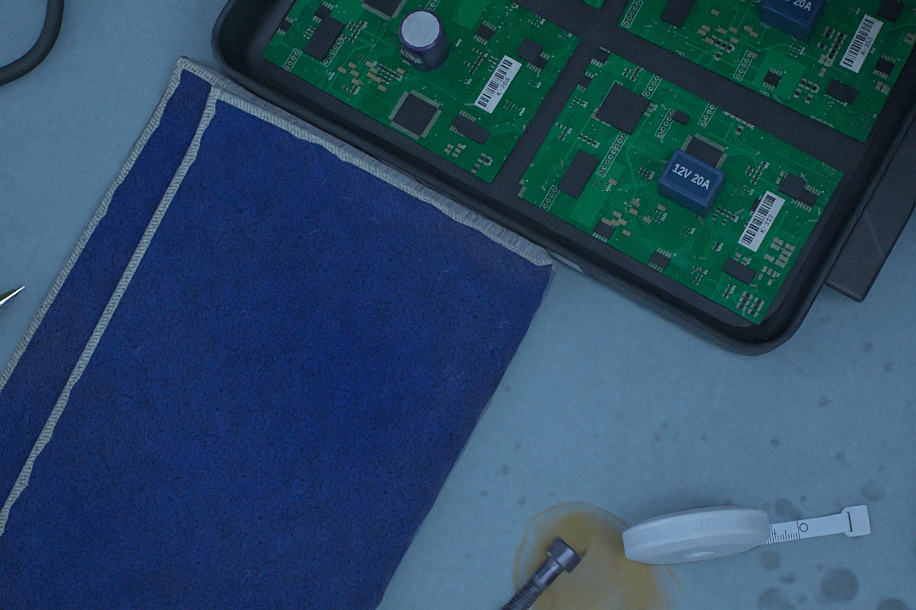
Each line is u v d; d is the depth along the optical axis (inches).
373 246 33.52
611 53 34.00
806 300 31.59
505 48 34.21
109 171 34.70
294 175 33.83
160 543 32.75
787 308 32.75
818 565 31.97
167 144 34.50
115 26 35.31
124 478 33.05
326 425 32.92
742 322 32.83
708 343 32.97
